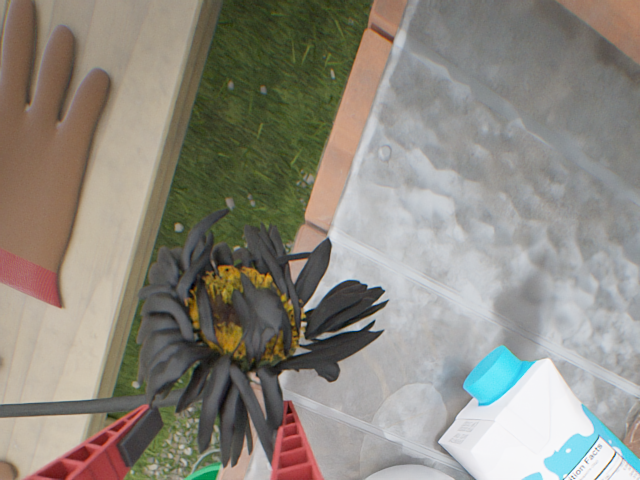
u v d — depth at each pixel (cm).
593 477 17.8
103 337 39.0
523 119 19.1
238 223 74.1
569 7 17.9
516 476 18.3
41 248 35.5
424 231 20.1
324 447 22.9
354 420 22.7
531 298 21.6
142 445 12.4
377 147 18.7
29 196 34.3
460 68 18.1
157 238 73.3
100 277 37.4
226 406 11.7
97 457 10.2
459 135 19.0
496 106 18.8
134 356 79.0
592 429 17.6
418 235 20.1
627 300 22.4
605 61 18.7
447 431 22.8
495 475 18.6
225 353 12.1
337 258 20.0
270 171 72.2
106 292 37.8
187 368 11.0
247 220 74.1
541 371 17.0
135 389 81.0
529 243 20.8
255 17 65.4
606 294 22.1
